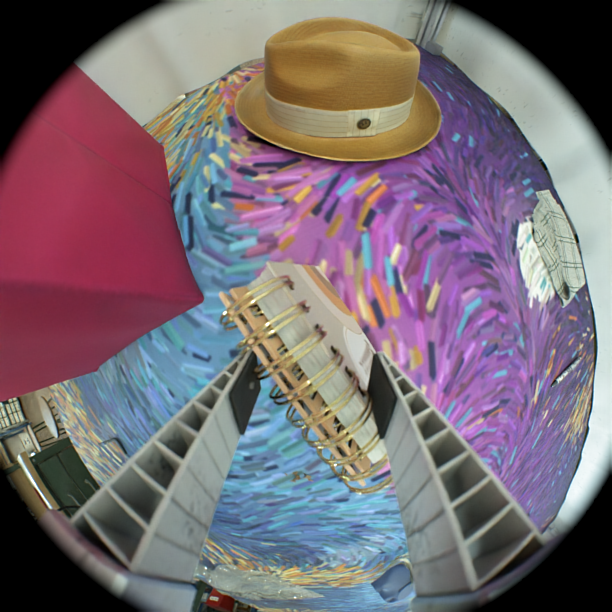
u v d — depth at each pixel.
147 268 0.129
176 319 0.213
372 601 0.217
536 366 0.189
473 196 0.191
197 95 0.206
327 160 0.200
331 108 0.153
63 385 0.236
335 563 0.214
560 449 0.182
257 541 0.219
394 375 0.081
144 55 0.092
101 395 0.226
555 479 0.181
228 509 0.219
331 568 0.215
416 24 0.129
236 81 0.202
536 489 0.187
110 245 0.094
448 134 0.189
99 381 0.226
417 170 0.194
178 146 0.209
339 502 0.209
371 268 0.201
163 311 0.167
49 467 0.273
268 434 0.211
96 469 0.240
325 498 0.210
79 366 0.147
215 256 0.209
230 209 0.207
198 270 0.210
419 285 0.199
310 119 0.172
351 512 0.209
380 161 0.197
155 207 0.165
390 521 0.206
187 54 0.128
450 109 0.185
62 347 0.089
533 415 0.190
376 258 0.200
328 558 0.214
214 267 0.209
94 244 0.080
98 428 0.231
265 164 0.204
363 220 0.200
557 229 0.166
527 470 0.190
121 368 0.221
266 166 0.204
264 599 0.234
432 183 0.194
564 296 0.168
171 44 0.097
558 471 0.181
